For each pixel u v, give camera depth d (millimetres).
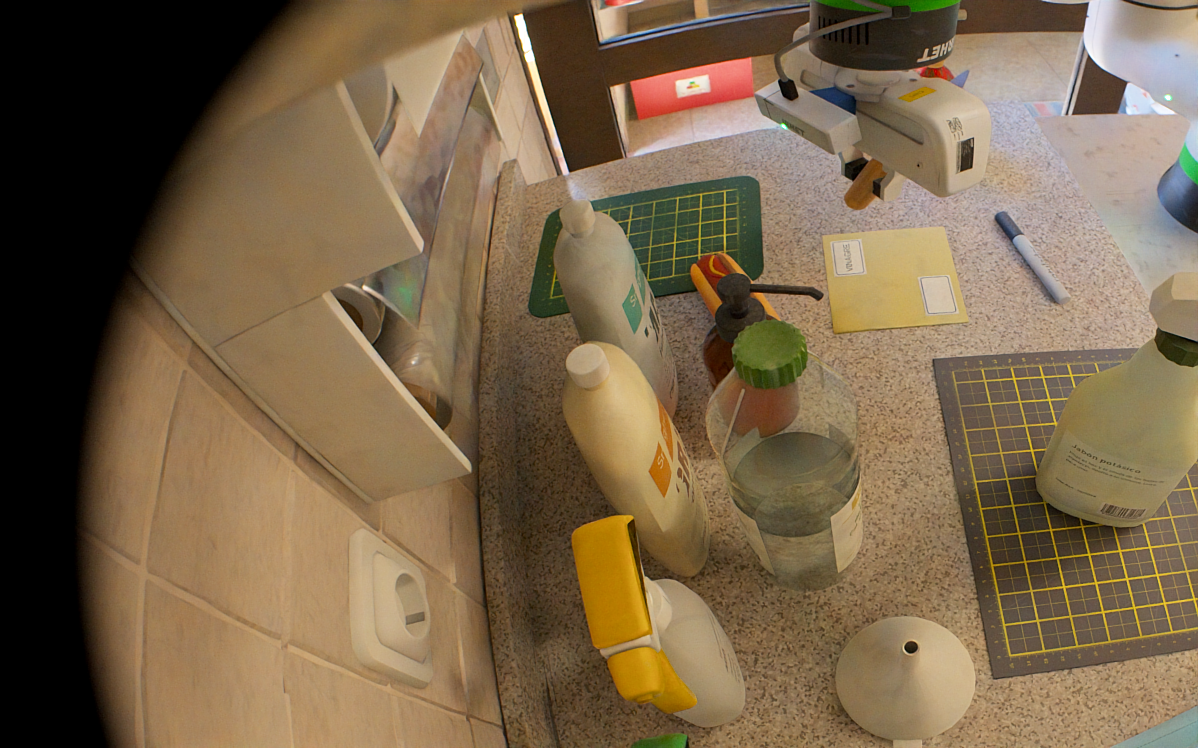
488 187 662
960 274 740
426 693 382
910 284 727
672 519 491
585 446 426
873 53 435
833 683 571
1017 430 670
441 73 248
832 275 724
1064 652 595
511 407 625
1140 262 869
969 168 505
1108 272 761
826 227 752
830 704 565
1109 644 601
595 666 555
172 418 184
